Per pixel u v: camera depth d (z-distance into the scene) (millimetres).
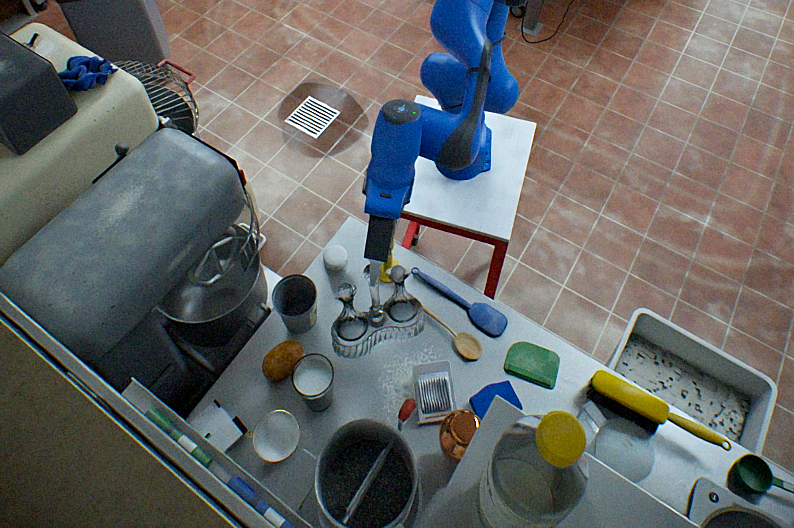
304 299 1566
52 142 1604
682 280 2573
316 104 3253
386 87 3283
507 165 1843
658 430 1384
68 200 1695
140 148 1505
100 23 2947
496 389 1415
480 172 1822
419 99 2014
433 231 2726
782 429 2207
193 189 1428
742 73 3338
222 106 3202
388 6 3708
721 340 2412
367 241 1163
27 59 1534
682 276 2584
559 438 456
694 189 2862
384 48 3475
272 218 2772
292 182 2896
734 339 2414
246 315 1802
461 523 651
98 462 236
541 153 2999
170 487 230
